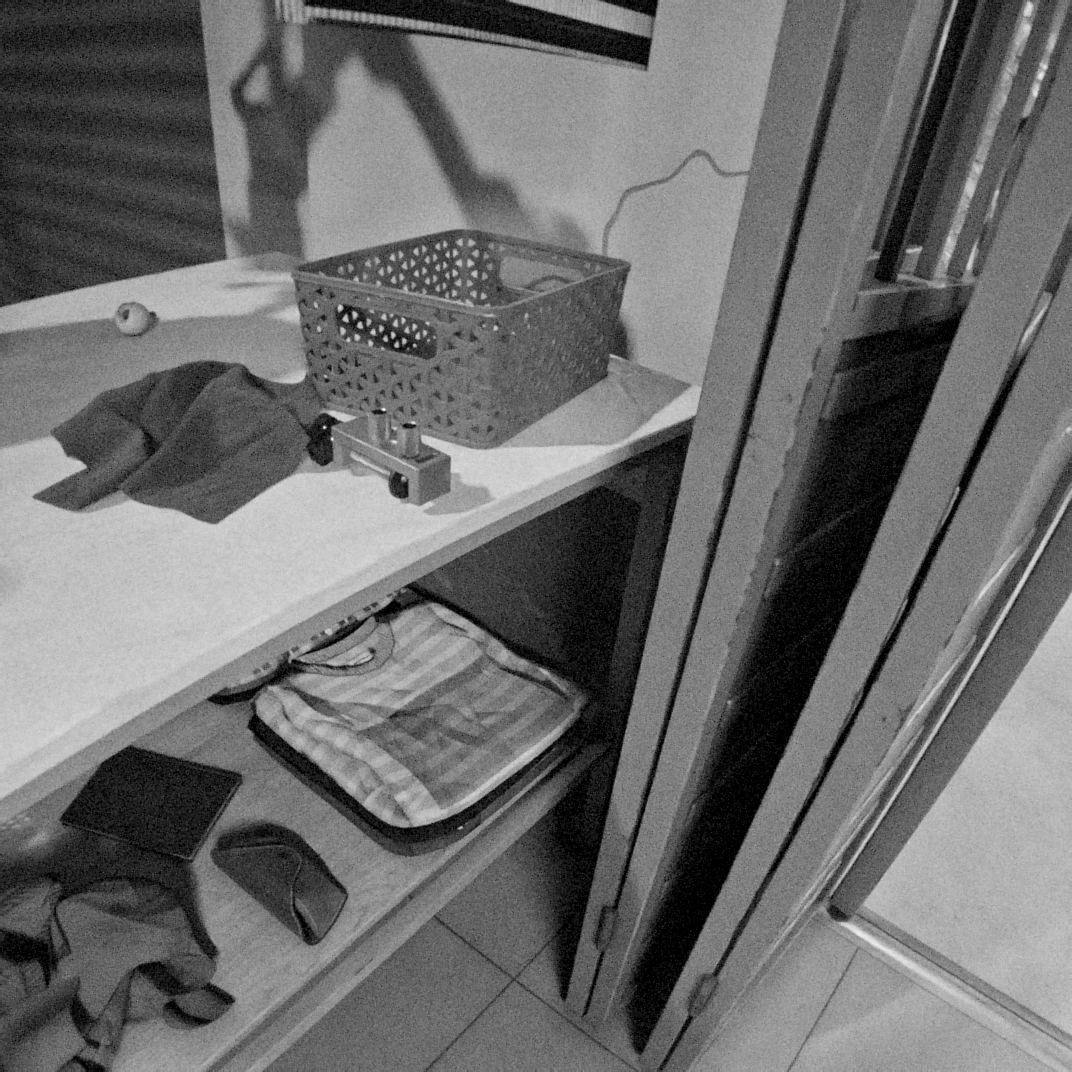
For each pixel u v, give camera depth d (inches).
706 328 30.81
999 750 62.82
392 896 32.35
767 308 14.51
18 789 13.07
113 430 18.19
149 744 35.88
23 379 23.04
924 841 54.06
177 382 19.44
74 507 17.41
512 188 31.84
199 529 17.47
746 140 25.13
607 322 26.21
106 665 13.78
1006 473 13.51
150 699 13.91
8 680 13.08
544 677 38.94
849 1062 41.20
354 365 21.70
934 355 21.25
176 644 14.49
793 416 15.50
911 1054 41.96
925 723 35.28
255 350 26.61
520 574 46.78
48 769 12.58
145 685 13.66
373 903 31.94
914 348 20.07
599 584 43.29
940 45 16.03
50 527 16.80
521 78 28.27
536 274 33.95
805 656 29.86
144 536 16.99
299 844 33.38
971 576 15.09
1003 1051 42.69
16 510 17.16
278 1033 27.75
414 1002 40.15
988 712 34.03
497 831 36.41
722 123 25.20
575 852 48.98
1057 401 12.19
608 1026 40.95
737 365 15.60
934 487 14.57
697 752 23.42
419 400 23.94
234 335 27.69
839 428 18.98
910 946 47.21
